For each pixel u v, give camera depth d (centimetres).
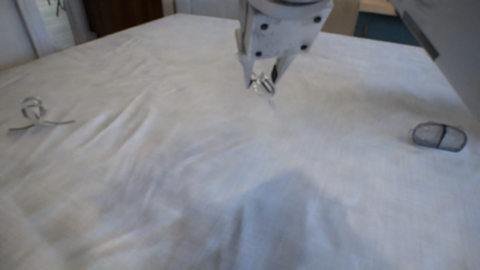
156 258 29.2
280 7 18.2
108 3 292.5
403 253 30.3
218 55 81.3
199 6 181.0
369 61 81.1
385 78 71.0
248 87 37.8
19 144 44.5
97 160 41.9
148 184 38.1
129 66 73.0
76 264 28.3
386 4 102.9
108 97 58.5
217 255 29.7
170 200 35.9
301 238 31.7
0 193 35.8
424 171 41.7
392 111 56.8
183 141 46.5
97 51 82.3
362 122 52.9
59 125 48.7
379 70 75.4
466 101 8.4
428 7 7.5
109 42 89.7
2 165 40.2
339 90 64.2
